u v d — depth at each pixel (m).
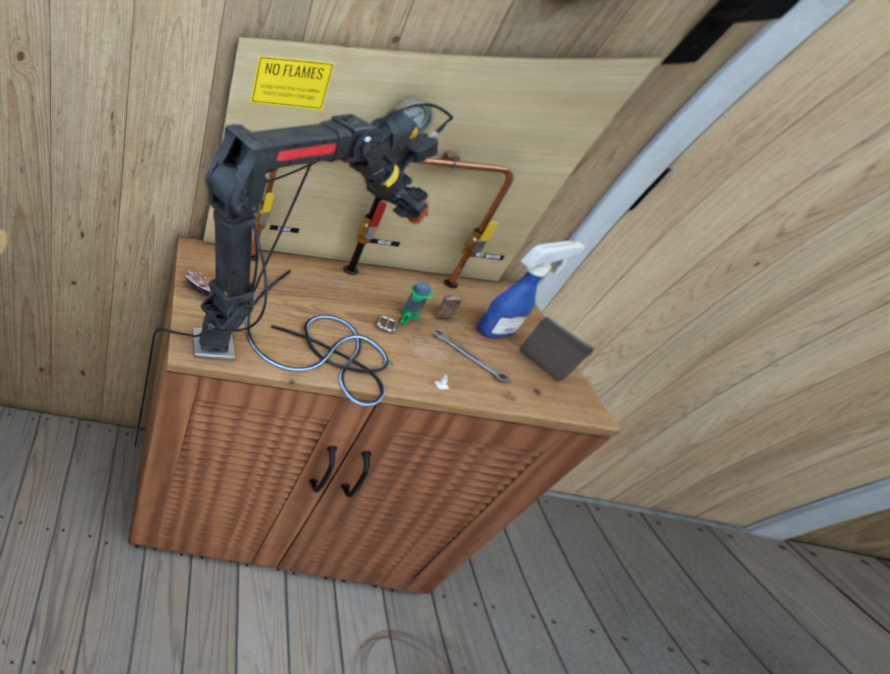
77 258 1.621
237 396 1.181
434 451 1.152
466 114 1.092
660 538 1.640
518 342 1.160
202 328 1.164
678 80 1.003
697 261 1.196
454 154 1.135
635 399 1.453
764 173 1.074
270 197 1.260
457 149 1.139
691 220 1.146
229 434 1.276
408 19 1.034
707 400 1.409
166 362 1.179
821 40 0.950
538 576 1.565
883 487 1.461
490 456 1.116
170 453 1.356
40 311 1.787
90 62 1.254
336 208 1.300
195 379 1.178
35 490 1.875
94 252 1.594
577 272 1.269
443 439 1.119
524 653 1.426
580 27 0.980
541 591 1.536
